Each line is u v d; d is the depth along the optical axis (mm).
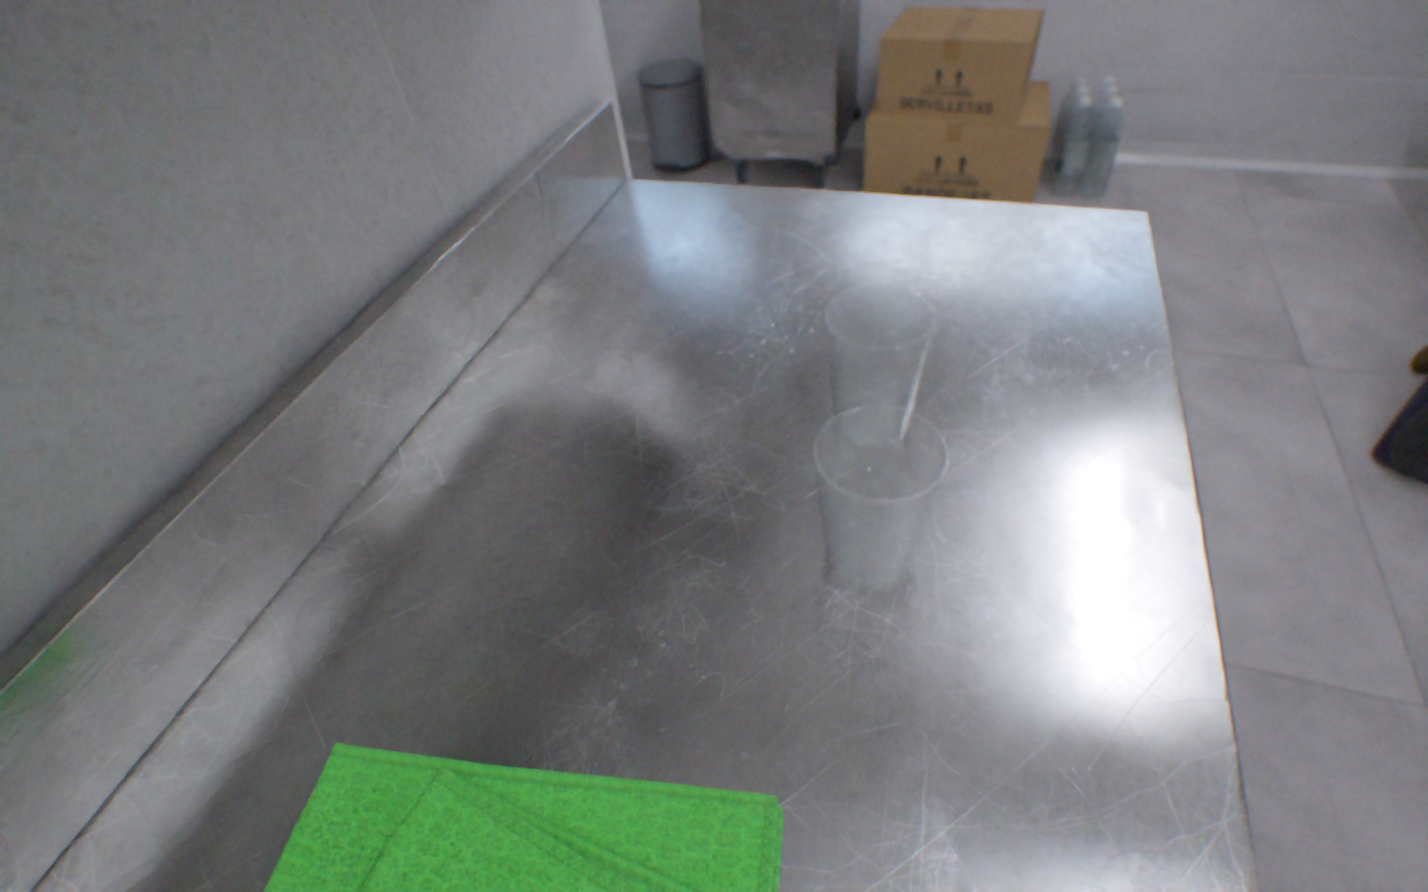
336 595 471
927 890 316
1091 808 331
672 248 740
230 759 396
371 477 545
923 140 2262
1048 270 641
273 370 477
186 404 423
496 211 637
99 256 365
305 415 476
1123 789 336
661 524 484
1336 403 1602
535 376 613
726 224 763
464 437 568
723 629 422
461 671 421
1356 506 1404
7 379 335
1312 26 2075
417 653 433
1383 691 1147
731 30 2220
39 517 357
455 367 619
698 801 348
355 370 512
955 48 2067
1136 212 694
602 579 457
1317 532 1373
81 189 352
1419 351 1638
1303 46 2116
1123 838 321
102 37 348
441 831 344
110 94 356
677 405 567
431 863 333
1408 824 1011
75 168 347
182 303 411
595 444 546
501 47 645
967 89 2132
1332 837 1012
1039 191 2423
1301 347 1745
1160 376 530
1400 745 1087
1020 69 2032
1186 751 344
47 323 347
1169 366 536
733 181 2719
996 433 508
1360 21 2028
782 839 338
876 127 2283
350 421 515
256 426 451
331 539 507
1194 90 2298
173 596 406
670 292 682
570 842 337
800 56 2208
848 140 2816
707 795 349
